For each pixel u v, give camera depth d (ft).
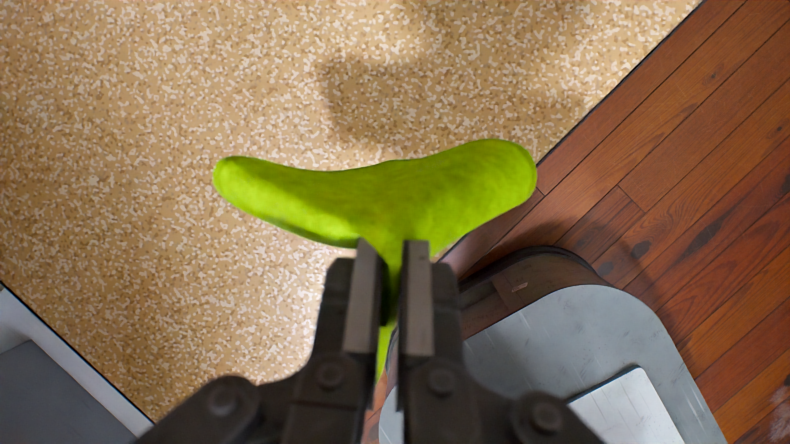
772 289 3.326
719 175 3.245
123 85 0.988
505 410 0.315
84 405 2.739
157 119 0.994
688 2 0.920
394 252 0.393
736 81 3.164
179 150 1.000
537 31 0.939
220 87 0.980
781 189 3.238
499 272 3.178
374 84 0.965
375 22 0.950
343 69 0.964
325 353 0.323
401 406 0.369
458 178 0.510
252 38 0.964
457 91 0.960
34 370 2.664
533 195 3.318
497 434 0.303
